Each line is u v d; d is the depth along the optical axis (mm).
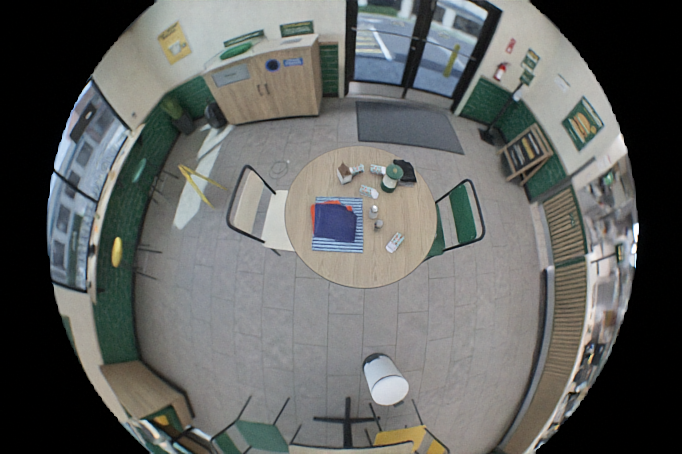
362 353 1316
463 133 2094
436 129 2063
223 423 911
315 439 965
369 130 1999
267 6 730
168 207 1709
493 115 1942
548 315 1142
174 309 1340
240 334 1332
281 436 679
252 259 1546
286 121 2066
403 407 1112
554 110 809
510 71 1034
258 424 698
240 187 1769
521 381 985
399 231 855
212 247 1570
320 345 1337
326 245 829
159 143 1697
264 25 992
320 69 1751
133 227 1414
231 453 360
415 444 624
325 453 457
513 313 1348
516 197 1800
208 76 1135
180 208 1702
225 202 1717
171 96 1500
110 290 829
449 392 1129
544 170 1368
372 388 892
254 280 1491
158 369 1014
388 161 975
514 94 1187
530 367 1036
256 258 1550
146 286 1377
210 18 588
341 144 1931
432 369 1239
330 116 2085
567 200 1014
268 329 1364
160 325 1249
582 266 712
